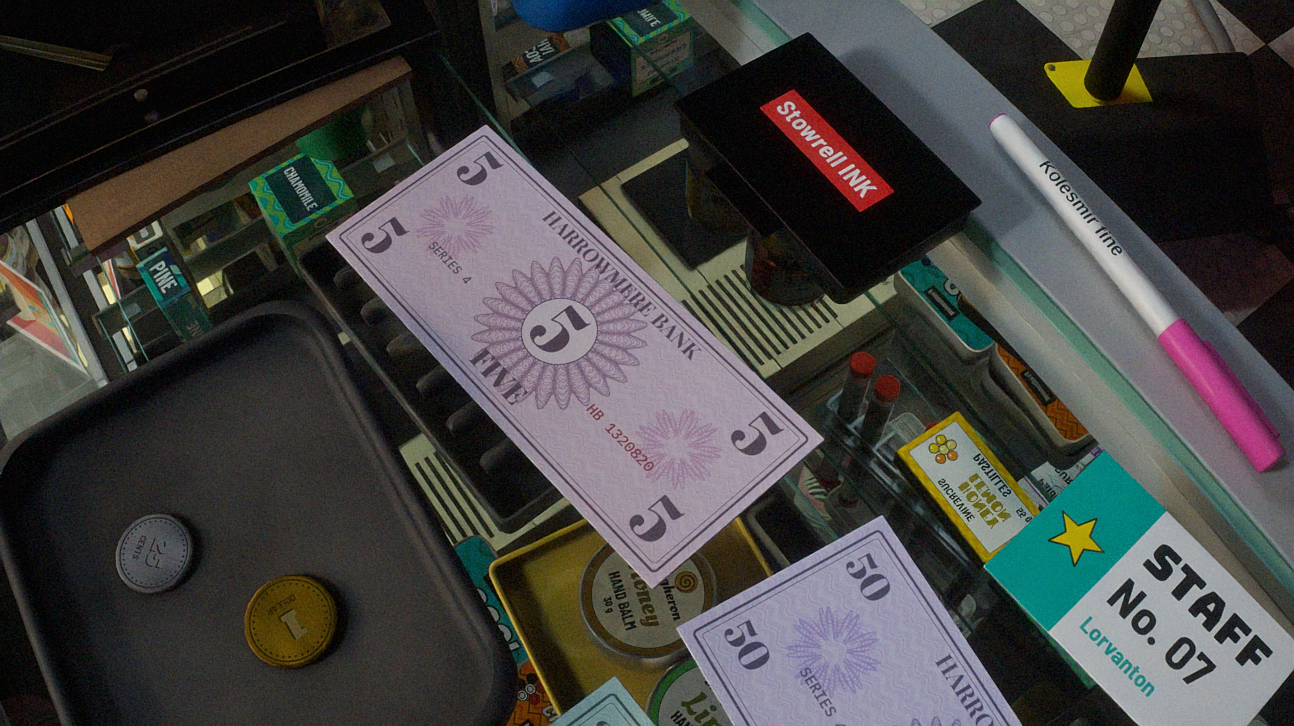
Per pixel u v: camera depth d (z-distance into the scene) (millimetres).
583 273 377
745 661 321
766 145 383
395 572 330
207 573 329
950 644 323
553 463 348
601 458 349
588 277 377
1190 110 1449
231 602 325
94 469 343
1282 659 319
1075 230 381
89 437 348
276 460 345
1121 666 319
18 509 336
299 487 341
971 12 1711
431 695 314
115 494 339
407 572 330
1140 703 314
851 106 390
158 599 325
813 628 325
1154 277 380
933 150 402
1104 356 367
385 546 333
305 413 352
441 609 325
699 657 321
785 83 395
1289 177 1582
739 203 373
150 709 310
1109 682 317
